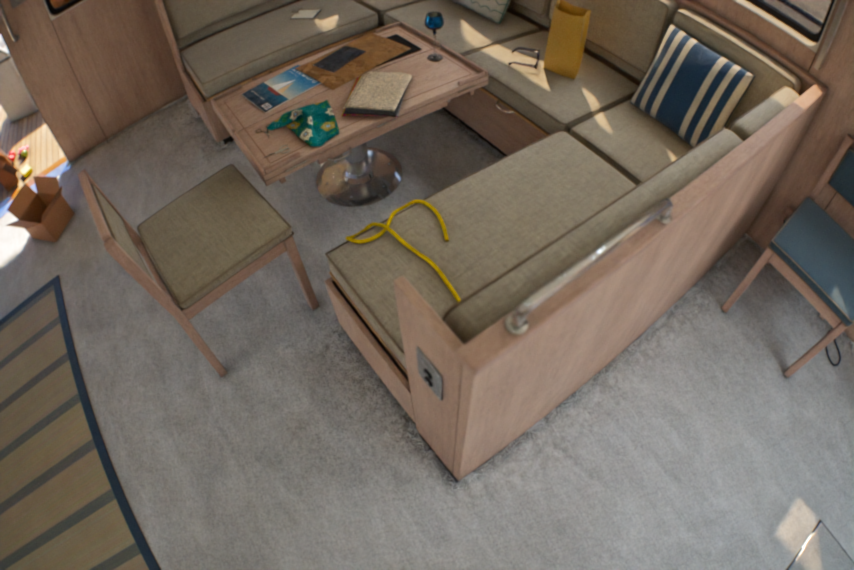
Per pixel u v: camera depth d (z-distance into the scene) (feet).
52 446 4.922
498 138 7.269
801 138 5.048
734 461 4.871
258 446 5.141
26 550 4.045
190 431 5.205
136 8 6.923
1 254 6.829
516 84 6.358
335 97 5.817
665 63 5.465
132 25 7.120
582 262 2.577
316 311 6.114
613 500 4.753
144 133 8.418
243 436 5.200
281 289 6.302
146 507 4.640
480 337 2.566
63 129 7.513
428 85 5.911
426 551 4.527
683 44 5.221
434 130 8.005
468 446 3.831
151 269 4.774
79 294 6.294
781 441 4.939
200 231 4.869
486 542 4.570
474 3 7.413
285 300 6.208
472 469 4.892
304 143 5.328
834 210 5.115
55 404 5.262
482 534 4.619
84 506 4.530
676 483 4.799
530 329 2.588
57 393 5.356
